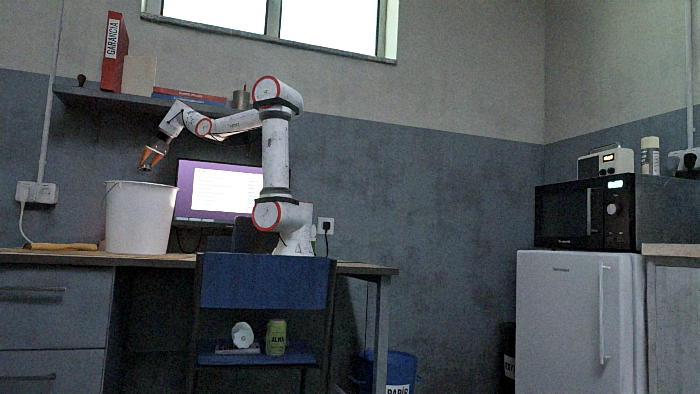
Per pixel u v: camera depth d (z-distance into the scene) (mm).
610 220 1761
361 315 2451
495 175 2780
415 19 2697
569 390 1784
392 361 2364
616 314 1618
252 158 2341
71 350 1449
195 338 1412
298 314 2277
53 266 1453
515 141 2844
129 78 2074
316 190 2431
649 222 1714
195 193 2057
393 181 2571
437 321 2584
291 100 1699
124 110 2081
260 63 2393
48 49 2099
